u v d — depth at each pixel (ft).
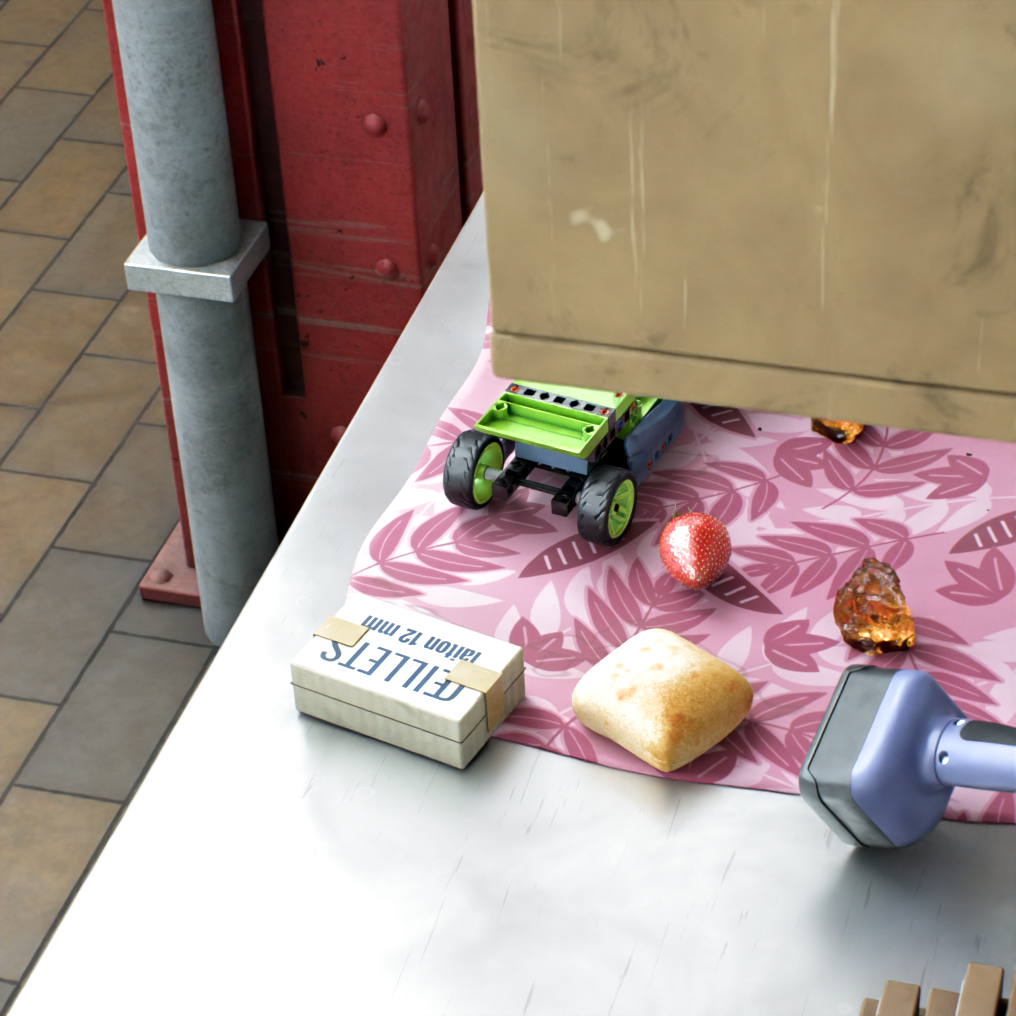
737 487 5.553
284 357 9.273
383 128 8.555
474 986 4.502
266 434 9.446
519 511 5.520
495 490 5.440
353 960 4.560
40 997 4.528
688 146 2.622
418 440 5.737
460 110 9.084
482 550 5.423
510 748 4.959
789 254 2.662
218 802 4.880
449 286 6.211
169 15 8.178
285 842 4.791
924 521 5.436
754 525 5.450
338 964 4.554
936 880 4.650
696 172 2.637
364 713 4.960
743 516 5.475
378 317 9.011
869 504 5.488
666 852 4.729
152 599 9.887
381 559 5.411
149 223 8.688
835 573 5.317
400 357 5.989
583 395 5.436
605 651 5.160
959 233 2.596
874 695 4.617
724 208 2.652
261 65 8.606
